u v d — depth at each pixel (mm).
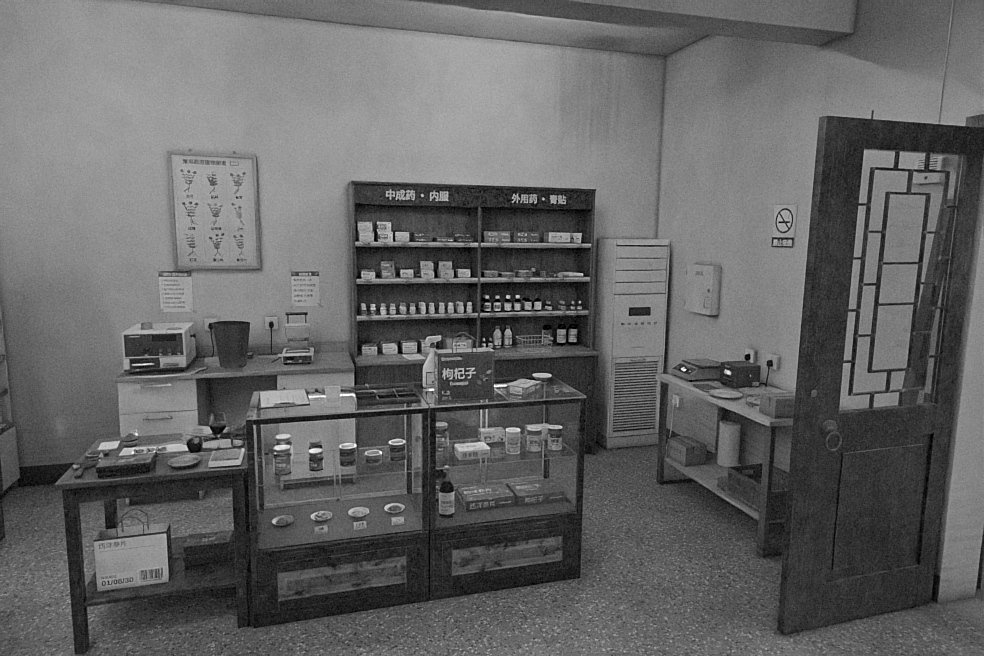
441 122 4963
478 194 4848
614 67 5296
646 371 5410
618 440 5423
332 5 4297
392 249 4980
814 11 3514
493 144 5102
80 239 4395
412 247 5022
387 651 2783
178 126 4463
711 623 3017
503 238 5025
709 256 4909
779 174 4176
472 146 5057
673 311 5405
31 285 4354
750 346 4489
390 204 4683
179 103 4446
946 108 3108
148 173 4452
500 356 4902
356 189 4593
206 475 2779
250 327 4781
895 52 3361
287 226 4754
